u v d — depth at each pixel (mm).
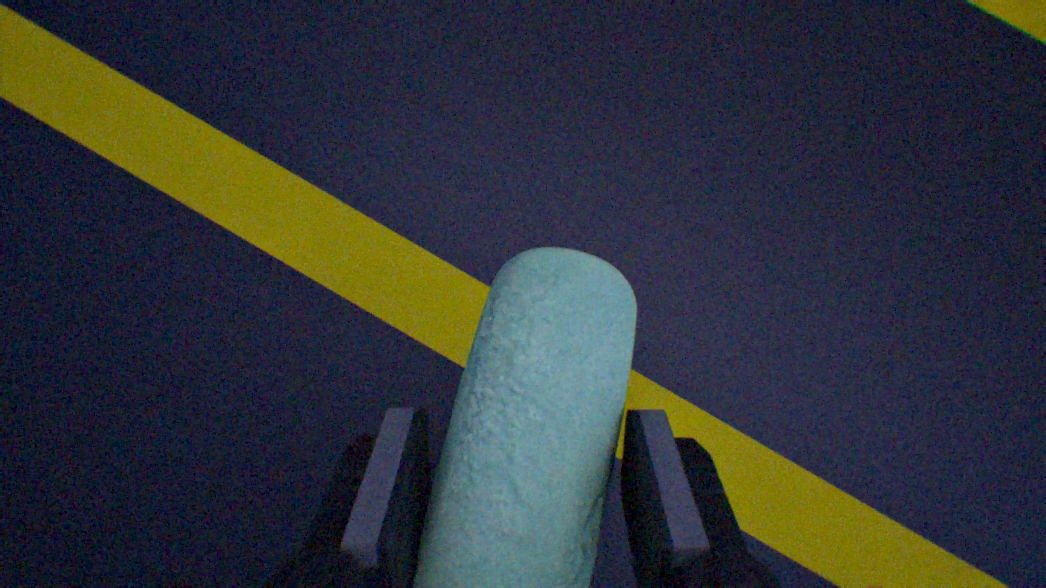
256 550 225
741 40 268
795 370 246
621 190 254
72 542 223
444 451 122
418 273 244
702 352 245
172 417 231
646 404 241
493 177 252
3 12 253
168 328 236
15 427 228
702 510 105
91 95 249
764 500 237
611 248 250
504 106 257
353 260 244
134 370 233
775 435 242
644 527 107
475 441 116
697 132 260
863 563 235
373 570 93
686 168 257
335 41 258
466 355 240
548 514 111
